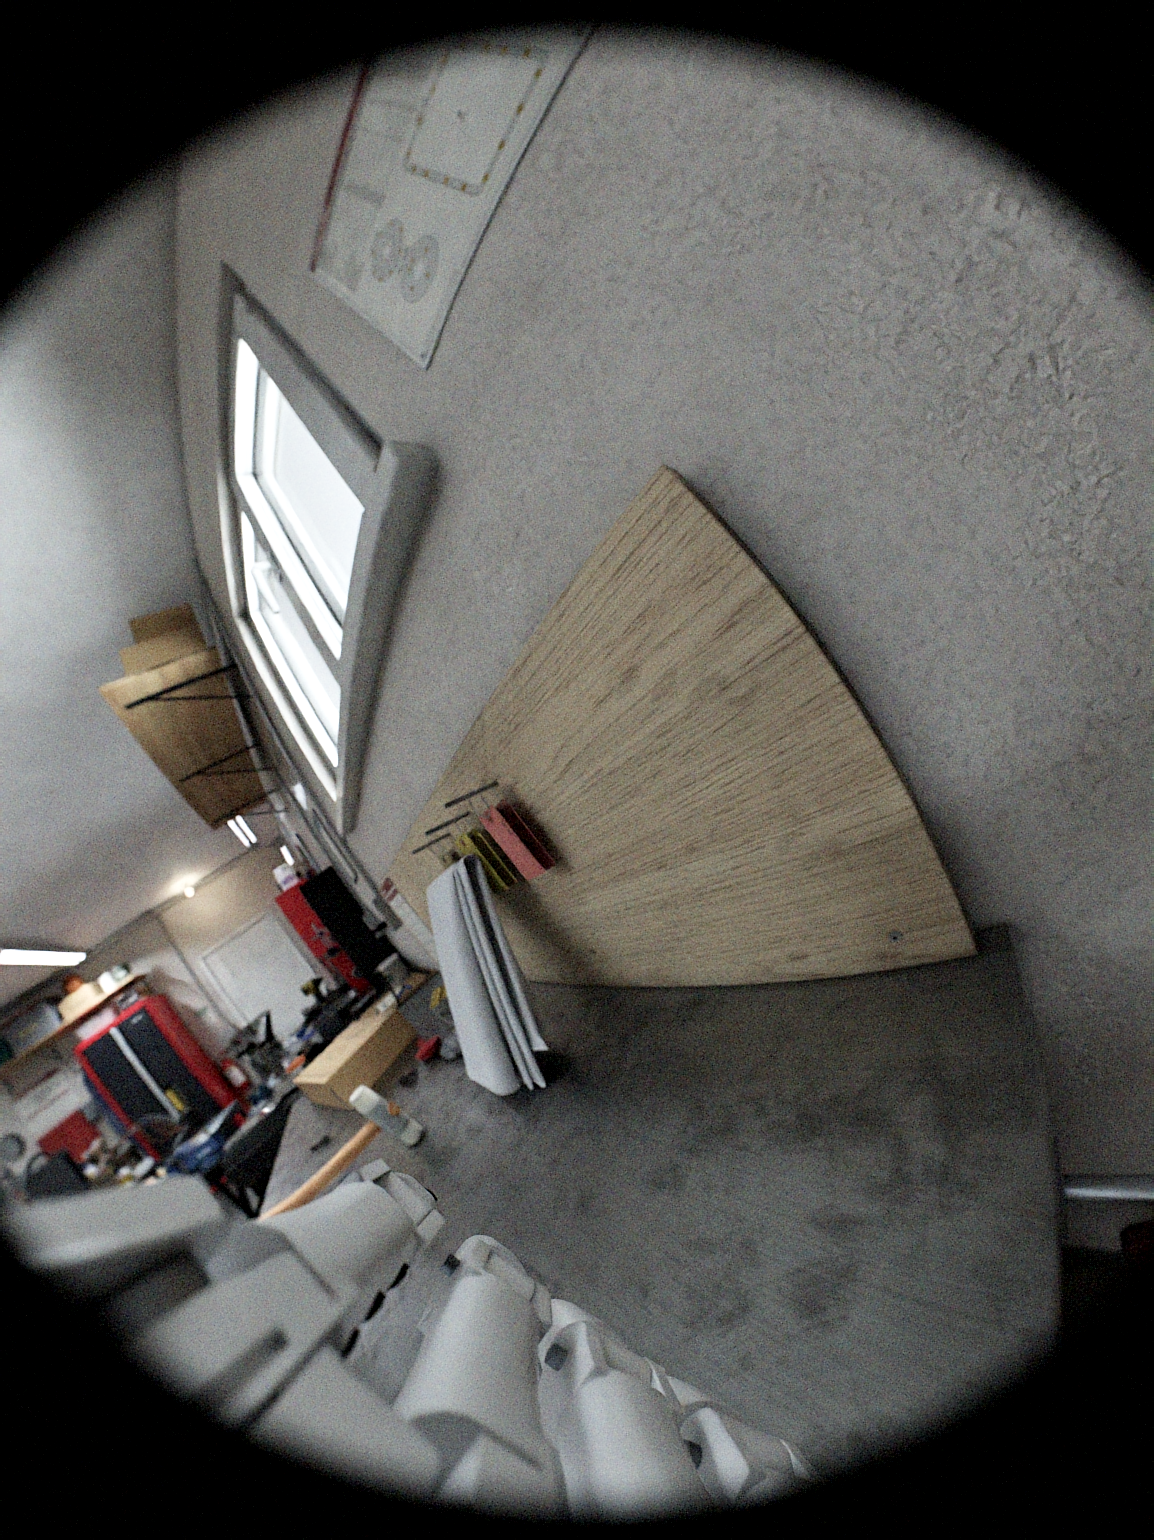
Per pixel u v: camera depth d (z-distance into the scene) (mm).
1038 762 114
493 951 328
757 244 79
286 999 3241
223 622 1047
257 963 3218
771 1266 86
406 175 104
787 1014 210
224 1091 2299
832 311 83
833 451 114
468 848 364
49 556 556
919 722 143
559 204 96
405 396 209
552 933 406
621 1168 174
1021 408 67
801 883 195
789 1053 183
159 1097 1847
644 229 92
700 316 108
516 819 307
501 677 292
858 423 103
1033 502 79
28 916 1238
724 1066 205
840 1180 103
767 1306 72
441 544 262
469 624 285
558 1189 179
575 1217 153
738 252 85
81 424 412
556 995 450
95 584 741
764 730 170
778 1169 125
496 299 141
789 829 185
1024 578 93
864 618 139
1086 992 121
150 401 508
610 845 275
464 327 160
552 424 171
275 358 291
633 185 80
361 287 169
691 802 215
